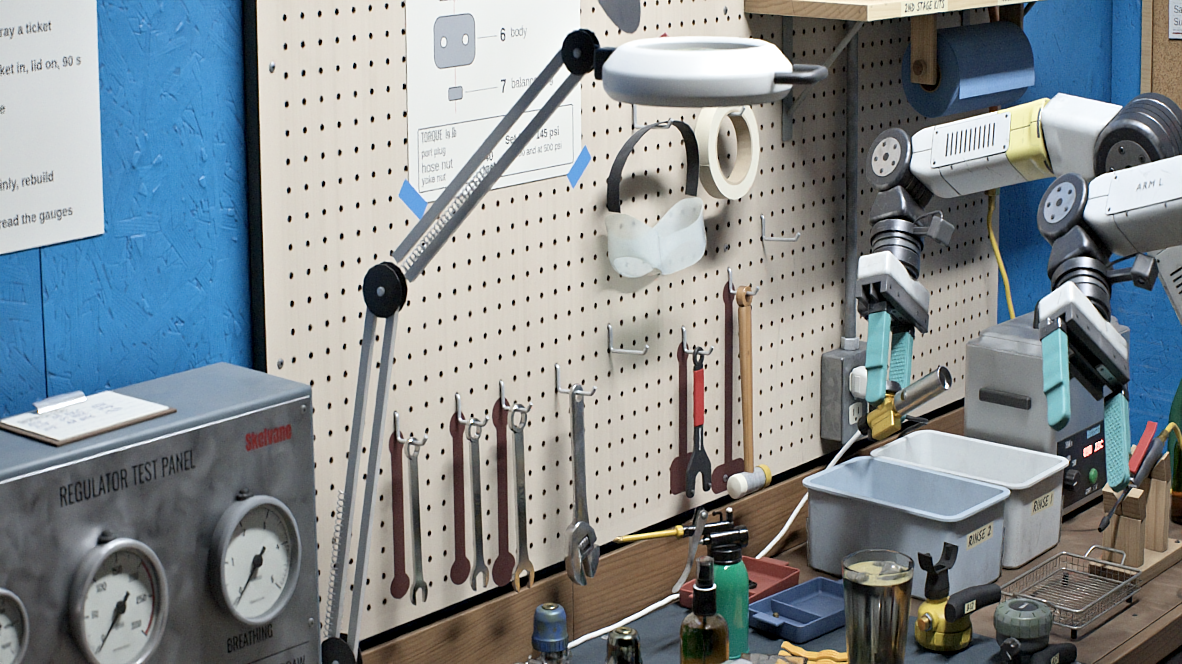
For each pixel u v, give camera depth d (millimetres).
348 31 2293
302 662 2122
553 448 2623
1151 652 2689
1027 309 3564
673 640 2702
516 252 2535
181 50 2154
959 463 3138
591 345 2658
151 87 2130
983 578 2859
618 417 2713
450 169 2434
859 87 3057
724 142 2824
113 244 2114
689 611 2801
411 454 2435
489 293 2507
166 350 2180
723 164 2827
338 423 2342
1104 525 2820
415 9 2365
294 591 2105
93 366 2110
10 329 2027
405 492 2434
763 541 2991
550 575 2658
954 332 3332
